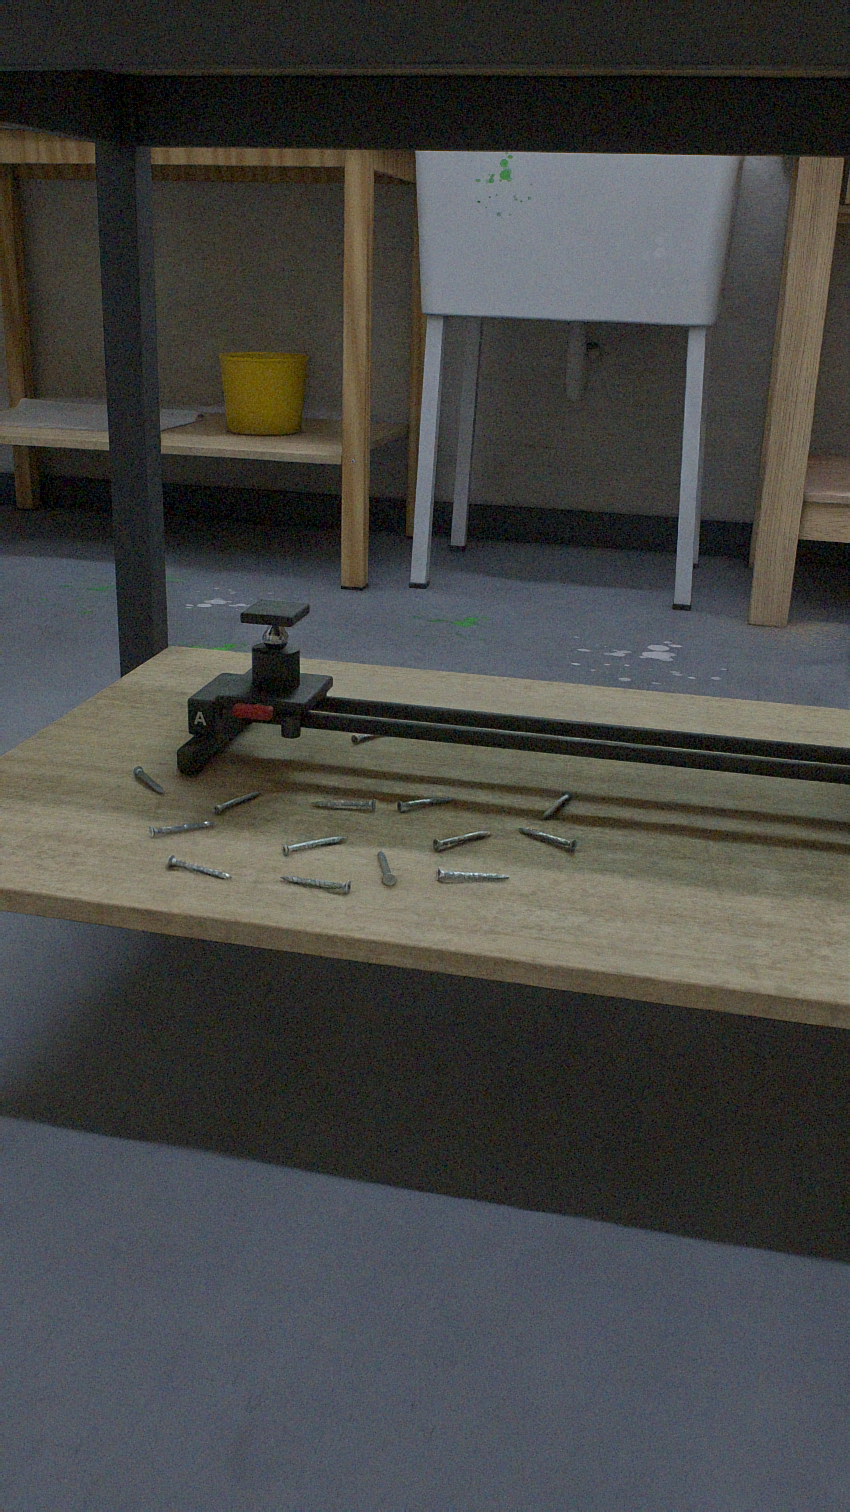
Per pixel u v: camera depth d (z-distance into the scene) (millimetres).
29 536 3051
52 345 3263
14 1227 899
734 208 2468
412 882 912
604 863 949
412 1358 802
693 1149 1001
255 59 687
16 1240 887
